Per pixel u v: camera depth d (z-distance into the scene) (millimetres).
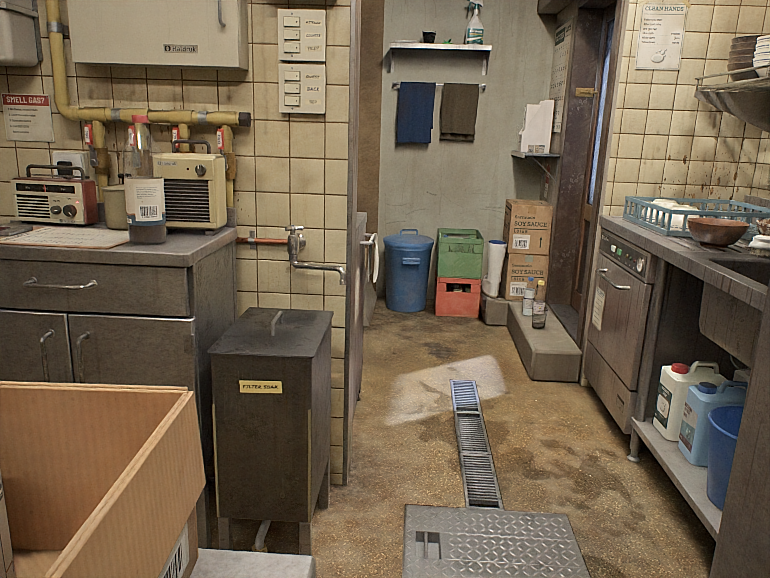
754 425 1264
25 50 1575
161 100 1667
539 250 3467
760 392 1248
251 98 1653
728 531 1346
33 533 486
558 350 2766
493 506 1938
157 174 1475
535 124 3525
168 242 1416
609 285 2387
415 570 1578
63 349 1396
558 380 2789
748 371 1956
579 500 1904
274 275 1777
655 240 1970
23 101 1684
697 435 1805
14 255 1329
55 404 457
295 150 1683
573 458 2149
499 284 3608
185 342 1373
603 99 3089
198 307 1393
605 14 3071
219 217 1522
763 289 1368
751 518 1260
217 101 1661
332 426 1892
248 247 1760
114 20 1527
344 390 1852
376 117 3822
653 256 1997
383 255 4045
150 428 462
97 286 1352
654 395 2120
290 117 1661
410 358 3034
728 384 1805
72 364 1411
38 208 1580
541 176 3857
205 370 1467
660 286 1974
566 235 3381
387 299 3850
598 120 3159
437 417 2421
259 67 1632
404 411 2463
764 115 2373
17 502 478
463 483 1975
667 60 2398
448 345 3236
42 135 1705
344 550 1643
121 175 1541
